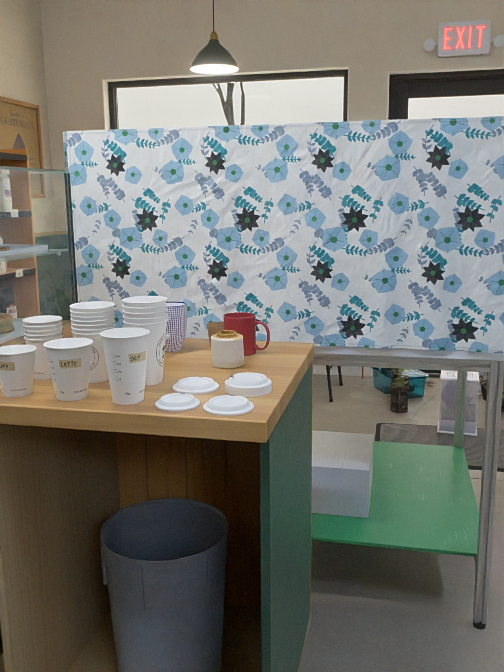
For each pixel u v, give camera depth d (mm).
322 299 1887
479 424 3800
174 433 1203
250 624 1862
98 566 1839
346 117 4598
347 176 1812
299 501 1602
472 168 1744
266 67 4564
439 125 1730
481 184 1743
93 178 1977
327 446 2409
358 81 4449
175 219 1941
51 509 1576
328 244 1854
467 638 1973
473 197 1758
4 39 4421
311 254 1866
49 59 4898
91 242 2022
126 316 1364
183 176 1914
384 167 1778
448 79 4412
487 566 1968
